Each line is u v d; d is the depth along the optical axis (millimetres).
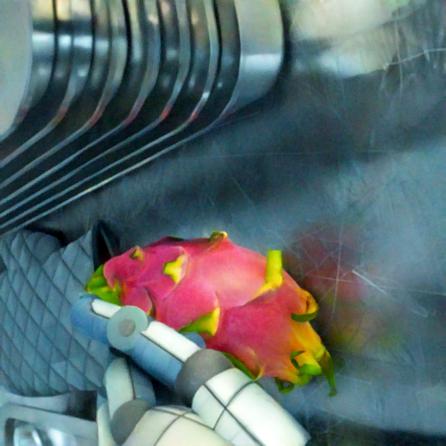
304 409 373
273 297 331
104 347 504
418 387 313
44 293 566
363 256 333
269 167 381
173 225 460
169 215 463
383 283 324
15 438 644
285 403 385
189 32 294
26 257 600
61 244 584
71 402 608
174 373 231
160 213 471
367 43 321
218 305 322
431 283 303
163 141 348
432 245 301
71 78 250
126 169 379
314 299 361
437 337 303
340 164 340
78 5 246
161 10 284
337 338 350
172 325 330
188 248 342
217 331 324
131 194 500
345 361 347
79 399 595
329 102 342
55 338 555
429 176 300
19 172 334
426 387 310
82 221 565
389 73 313
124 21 273
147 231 486
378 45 316
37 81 258
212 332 320
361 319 337
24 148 292
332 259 349
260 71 334
